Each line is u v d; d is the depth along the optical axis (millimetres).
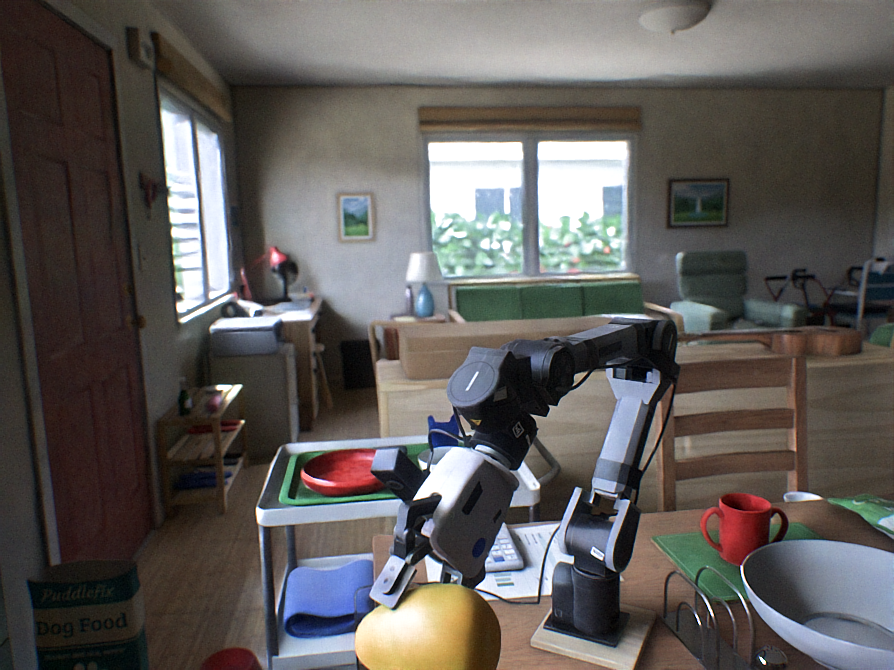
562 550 909
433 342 1784
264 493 1380
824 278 6216
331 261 5583
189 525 3039
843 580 966
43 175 2107
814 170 6047
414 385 1788
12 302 1882
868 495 1259
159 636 2208
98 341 2475
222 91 4935
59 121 2246
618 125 5656
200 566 2664
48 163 2154
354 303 5660
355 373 5516
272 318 4132
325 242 5554
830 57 4846
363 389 5533
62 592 1799
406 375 1809
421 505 621
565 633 900
